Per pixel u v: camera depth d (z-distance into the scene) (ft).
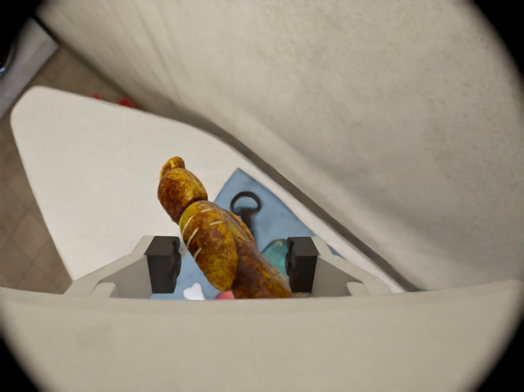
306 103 0.732
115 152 1.407
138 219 1.394
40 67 4.136
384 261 1.683
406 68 0.408
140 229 1.391
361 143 0.709
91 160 1.393
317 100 0.681
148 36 1.119
